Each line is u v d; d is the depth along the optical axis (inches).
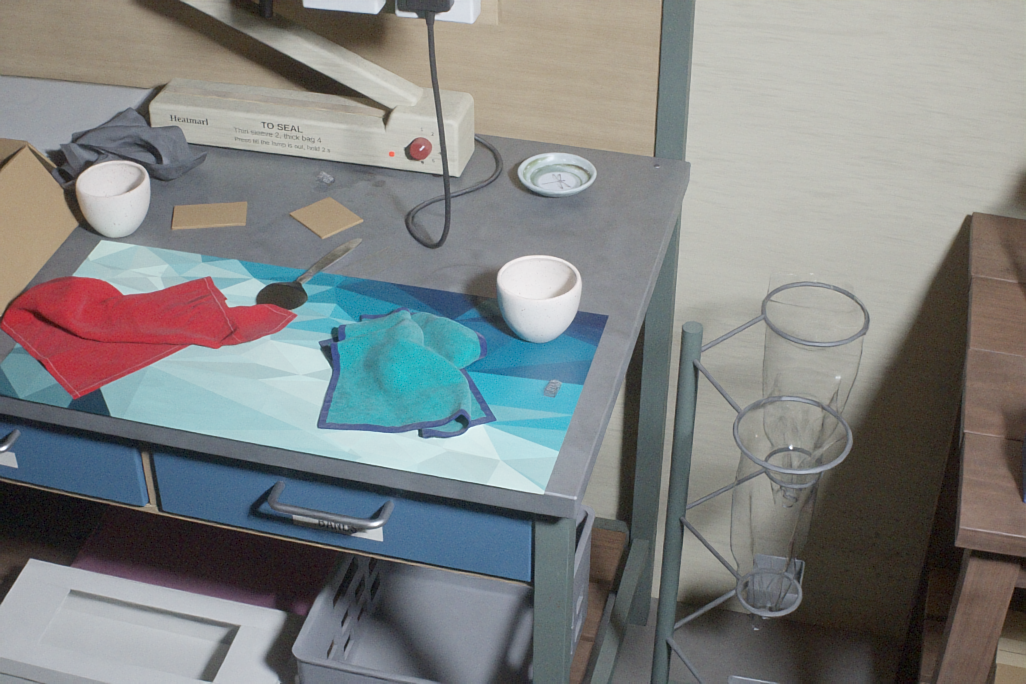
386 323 68.07
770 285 87.94
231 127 81.06
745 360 91.28
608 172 80.55
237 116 80.60
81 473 69.72
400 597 91.92
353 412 65.09
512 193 78.88
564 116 81.87
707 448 95.67
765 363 91.05
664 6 76.99
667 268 85.80
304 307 71.07
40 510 97.67
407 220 76.49
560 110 81.72
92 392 66.16
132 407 65.39
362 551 68.39
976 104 78.50
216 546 94.28
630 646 100.49
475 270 73.52
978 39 76.44
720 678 98.27
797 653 99.87
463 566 66.92
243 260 74.14
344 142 79.92
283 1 81.92
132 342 68.88
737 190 85.01
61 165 81.01
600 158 81.66
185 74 86.05
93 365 67.56
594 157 81.73
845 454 66.83
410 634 89.60
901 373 89.08
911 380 89.18
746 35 79.65
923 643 86.43
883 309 86.96
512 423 64.74
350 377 66.87
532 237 75.73
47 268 73.66
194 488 68.34
